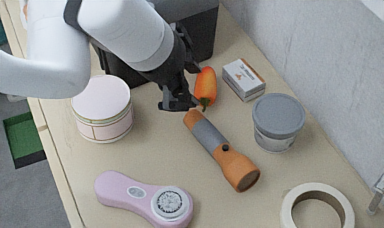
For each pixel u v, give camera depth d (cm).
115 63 83.4
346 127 77.9
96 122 78.0
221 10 104.3
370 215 74.1
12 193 177.0
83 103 80.1
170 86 71.1
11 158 186.7
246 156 76.0
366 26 65.2
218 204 75.3
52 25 56.9
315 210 74.7
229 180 74.9
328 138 83.2
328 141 82.9
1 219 170.3
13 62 52.0
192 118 81.6
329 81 78.0
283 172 79.0
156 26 61.3
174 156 80.8
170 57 66.0
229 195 76.3
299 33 81.5
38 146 189.8
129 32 57.5
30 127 195.8
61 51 55.9
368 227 72.8
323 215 74.1
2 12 106.2
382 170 72.7
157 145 82.2
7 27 103.0
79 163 79.8
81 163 79.8
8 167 184.1
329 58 75.9
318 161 80.3
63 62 55.5
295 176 78.5
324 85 79.8
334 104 78.9
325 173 78.8
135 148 81.8
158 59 64.4
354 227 72.8
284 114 78.3
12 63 52.0
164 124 85.0
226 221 73.5
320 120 84.7
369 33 65.1
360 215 74.1
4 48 192.3
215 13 86.3
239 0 97.9
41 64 53.8
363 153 75.9
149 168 79.3
